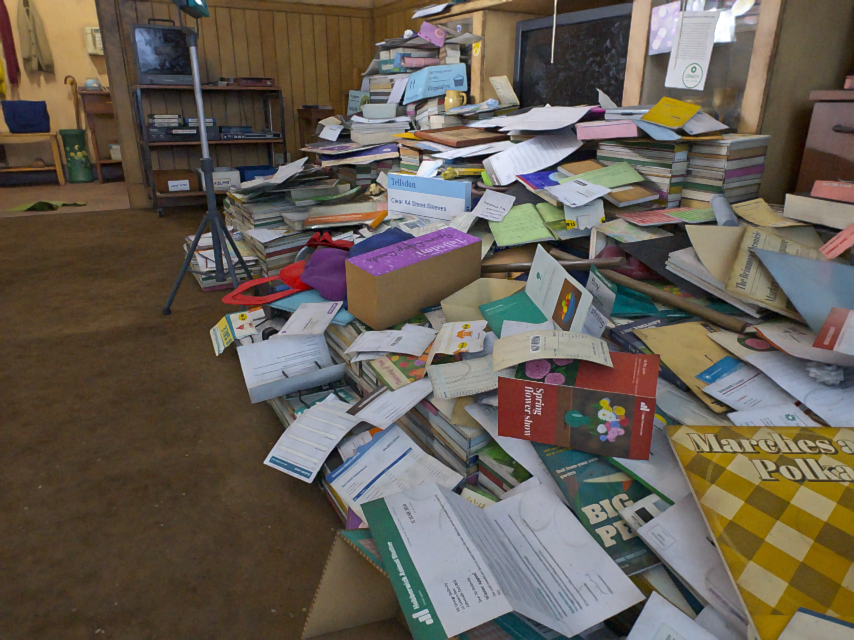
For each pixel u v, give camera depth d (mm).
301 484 1176
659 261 1247
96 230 3427
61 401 1493
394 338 1207
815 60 1566
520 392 825
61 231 3396
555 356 892
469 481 943
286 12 4181
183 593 916
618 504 769
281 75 4293
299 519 1078
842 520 657
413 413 1075
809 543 632
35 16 4932
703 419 875
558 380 910
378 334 1243
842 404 834
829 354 867
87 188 5020
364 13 4435
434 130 2395
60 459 1254
